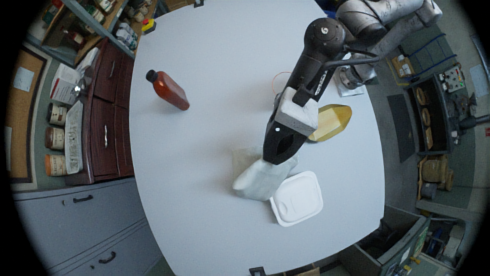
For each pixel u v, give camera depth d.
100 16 0.295
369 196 0.449
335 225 0.438
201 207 0.448
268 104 0.489
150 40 0.532
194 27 0.535
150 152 0.468
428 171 0.911
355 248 0.759
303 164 0.467
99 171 0.346
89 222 0.229
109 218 0.351
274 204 0.393
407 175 1.129
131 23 0.783
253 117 0.484
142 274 0.338
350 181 0.458
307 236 0.434
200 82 0.499
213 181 0.459
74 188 0.217
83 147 0.292
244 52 0.514
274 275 1.018
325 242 0.429
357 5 0.110
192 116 0.484
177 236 0.430
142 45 0.530
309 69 0.188
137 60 0.518
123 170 0.497
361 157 0.469
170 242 0.425
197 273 0.406
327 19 0.147
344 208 0.446
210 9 0.551
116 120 0.504
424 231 0.354
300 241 0.432
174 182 0.457
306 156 0.470
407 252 0.354
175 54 0.516
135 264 0.343
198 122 0.482
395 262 0.358
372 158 0.468
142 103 0.491
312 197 0.382
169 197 0.450
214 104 0.489
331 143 0.475
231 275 0.409
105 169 0.384
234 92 0.494
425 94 1.033
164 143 0.473
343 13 0.135
